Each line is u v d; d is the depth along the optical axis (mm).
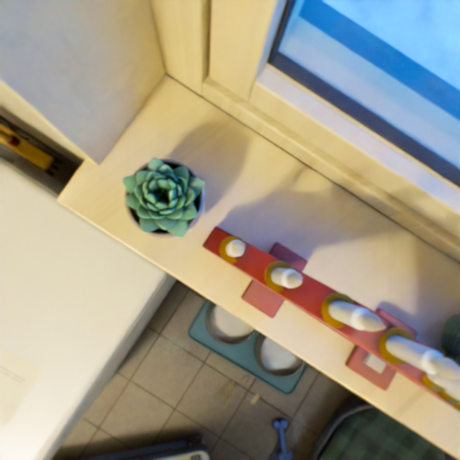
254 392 1471
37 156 1271
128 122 461
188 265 456
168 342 1466
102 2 281
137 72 402
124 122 450
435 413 461
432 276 476
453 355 429
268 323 457
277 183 473
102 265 653
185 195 386
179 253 457
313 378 1492
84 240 654
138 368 1449
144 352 1456
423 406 461
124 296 651
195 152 470
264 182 472
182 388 1454
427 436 458
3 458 614
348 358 451
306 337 458
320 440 1406
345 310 274
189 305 1484
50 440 623
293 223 470
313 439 1470
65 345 636
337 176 455
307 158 458
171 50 408
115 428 1424
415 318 470
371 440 1412
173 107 473
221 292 456
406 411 459
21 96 262
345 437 1396
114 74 361
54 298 642
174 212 381
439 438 458
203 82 441
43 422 623
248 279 460
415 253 477
